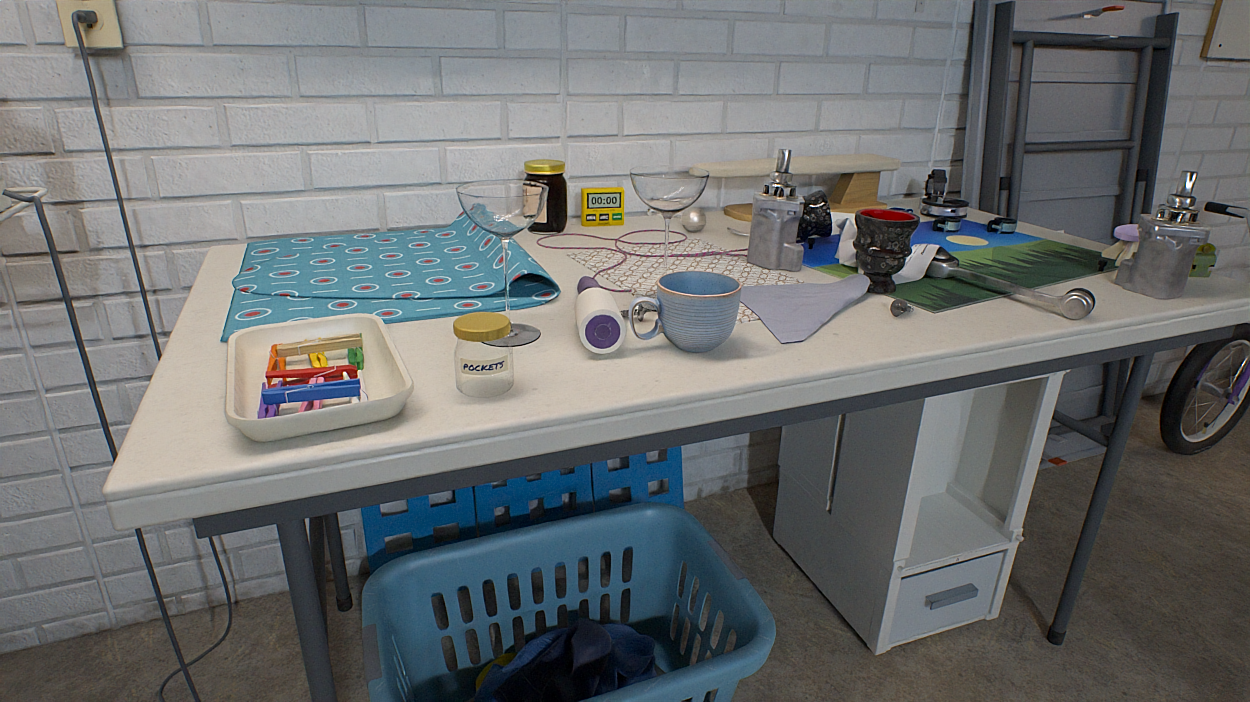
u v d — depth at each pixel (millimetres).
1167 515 1830
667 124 1456
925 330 917
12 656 1331
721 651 1199
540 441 692
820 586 1529
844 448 1394
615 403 714
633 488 1640
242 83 1158
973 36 1635
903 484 1244
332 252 1144
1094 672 1359
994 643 1422
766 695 1297
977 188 1689
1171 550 1700
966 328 927
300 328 813
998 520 1413
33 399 1204
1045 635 1444
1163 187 2104
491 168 1355
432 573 1219
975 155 1671
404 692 1101
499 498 1524
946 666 1367
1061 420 1349
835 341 876
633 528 1349
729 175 1413
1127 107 1834
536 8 1289
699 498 1855
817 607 1505
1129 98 1829
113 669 1311
